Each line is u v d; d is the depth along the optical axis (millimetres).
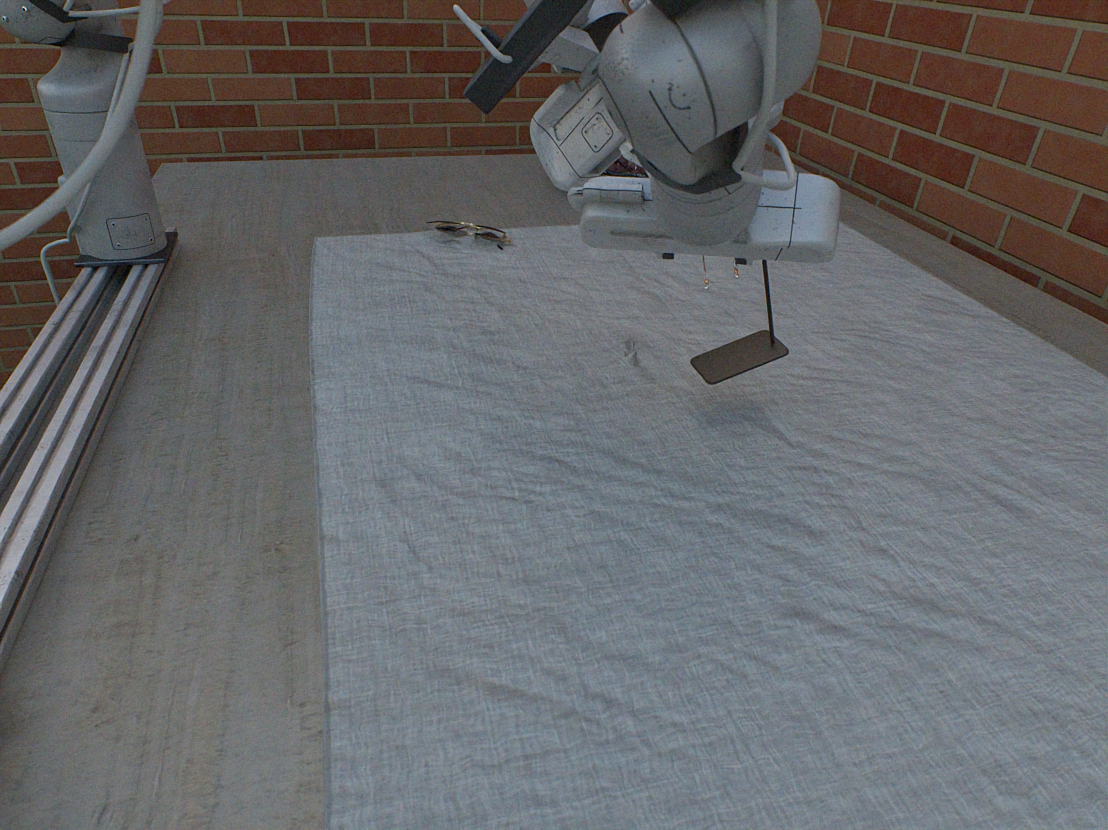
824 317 948
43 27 775
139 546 560
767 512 620
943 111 1274
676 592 541
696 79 335
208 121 1948
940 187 1300
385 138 2086
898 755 439
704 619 520
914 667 493
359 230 1153
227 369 784
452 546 572
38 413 683
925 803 415
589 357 834
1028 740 450
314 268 1018
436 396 753
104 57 844
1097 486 669
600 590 540
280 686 463
